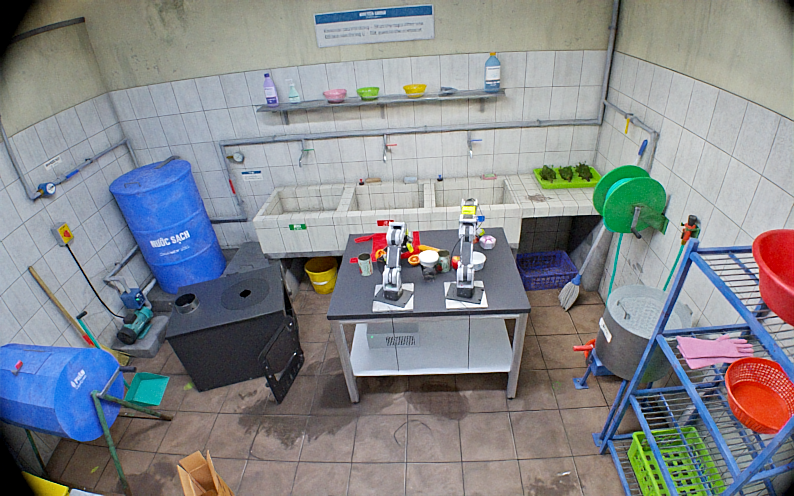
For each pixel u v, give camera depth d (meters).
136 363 2.735
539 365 2.536
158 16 2.486
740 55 1.429
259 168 3.135
